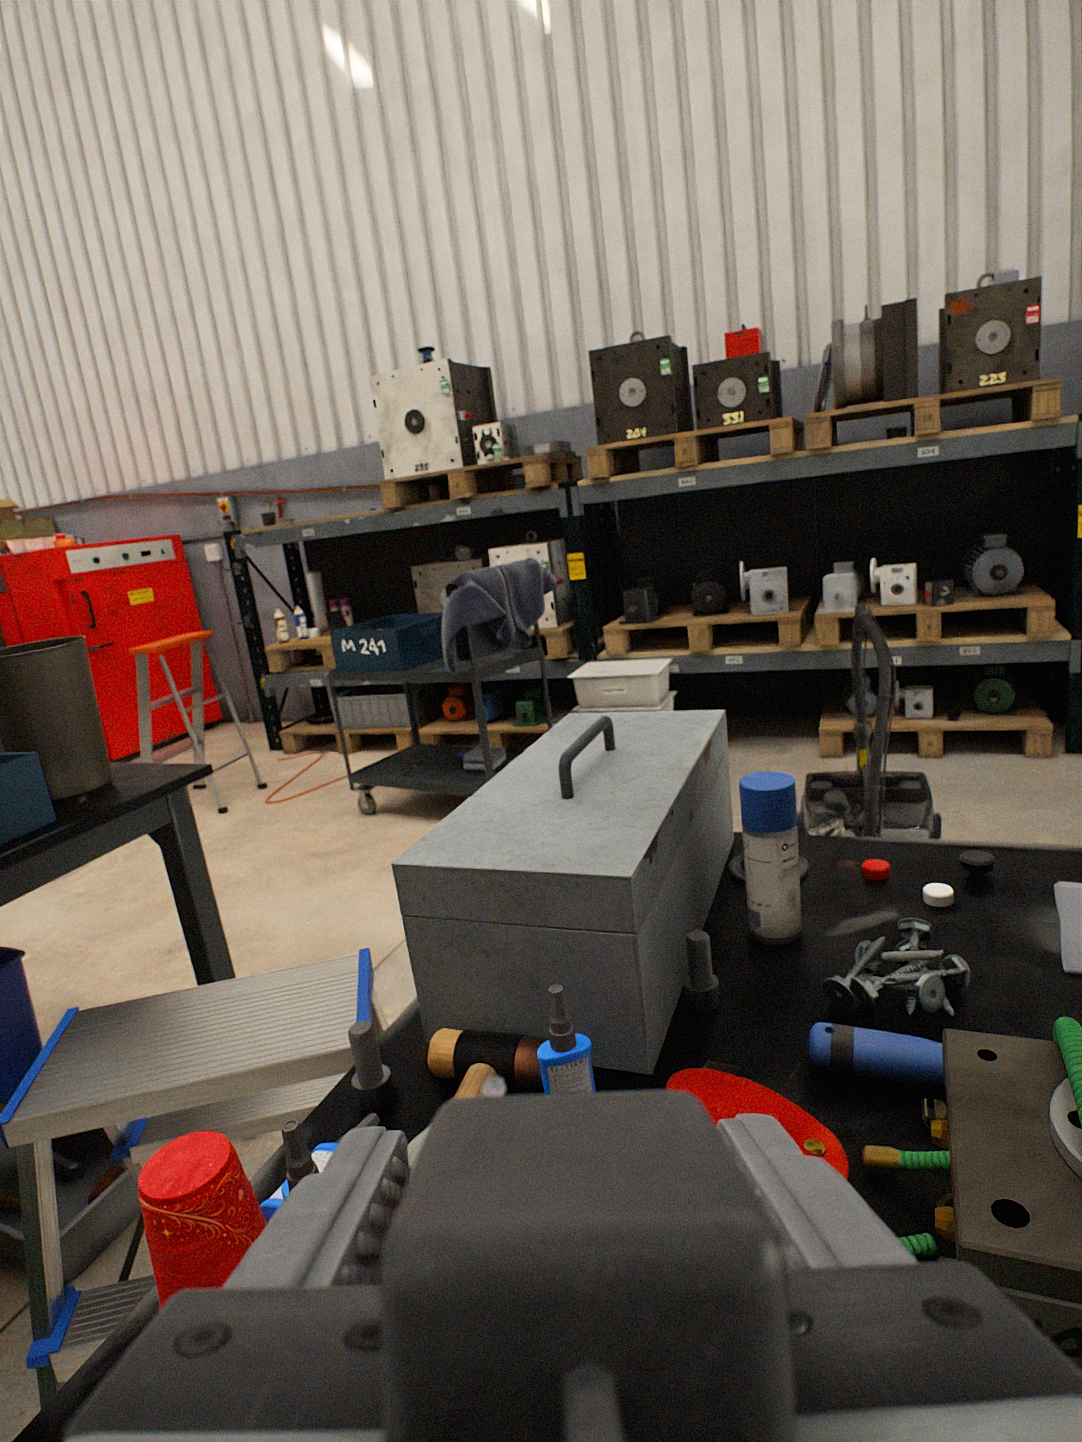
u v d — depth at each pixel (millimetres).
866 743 2654
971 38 3449
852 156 3748
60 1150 1867
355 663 3623
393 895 2983
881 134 3680
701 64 3873
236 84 4819
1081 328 3579
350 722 4957
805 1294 71
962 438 3292
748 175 3936
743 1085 573
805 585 4275
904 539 4027
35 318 5992
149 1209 416
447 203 4566
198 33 4838
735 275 4113
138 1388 61
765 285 4081
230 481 5646
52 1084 984
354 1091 619
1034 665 3960
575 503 4005
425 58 4368
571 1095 74
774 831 736
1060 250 3550
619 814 688
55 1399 424
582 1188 55
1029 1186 299
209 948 1729
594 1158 60
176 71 4946
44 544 5869
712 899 865
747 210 3982
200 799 4440
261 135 4870
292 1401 59
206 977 1748
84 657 1587
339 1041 1001
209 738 5864
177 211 5228
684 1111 69
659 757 823
